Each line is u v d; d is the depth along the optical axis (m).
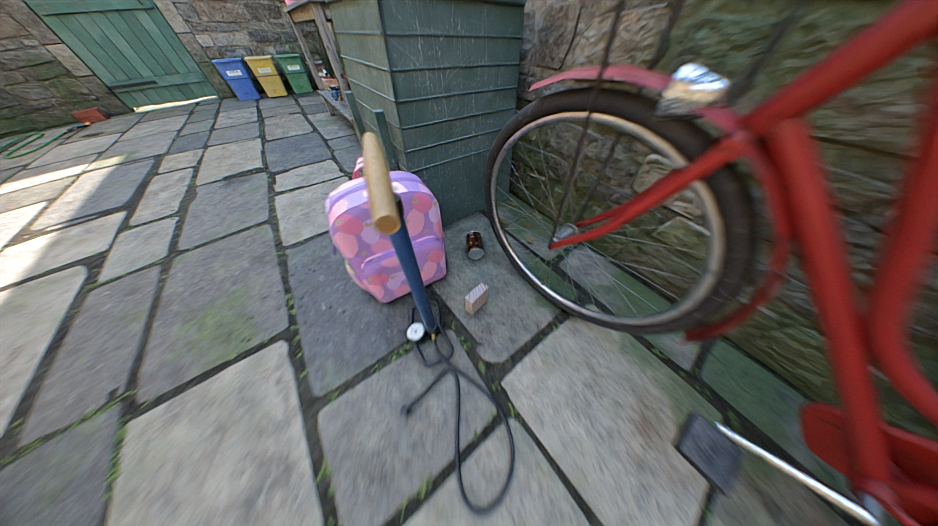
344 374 0.616
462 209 1.078
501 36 0.682
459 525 0.432
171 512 0.421
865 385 0.243
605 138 0.749
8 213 1.097
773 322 0.594
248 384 0.589
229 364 0.622
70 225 1.029
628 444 0.525
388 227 0.200
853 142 0.379
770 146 0.212
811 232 0.218
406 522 0.433
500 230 0.806
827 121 0.392
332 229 0.503
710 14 0.449
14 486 0.423
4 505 0.403
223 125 2.082
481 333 0.710
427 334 0.703
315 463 0.488
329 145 1.743
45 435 0.487
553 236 0.499
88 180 1.342
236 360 0.630
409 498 0.456
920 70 0.296
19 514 0.397
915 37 0.126
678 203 0.661
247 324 0.705
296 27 1.756
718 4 0.434
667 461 0.503
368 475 0.478
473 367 0.640
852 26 0.327
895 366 0.215
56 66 1.967
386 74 0.590
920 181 0.154
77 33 1.936
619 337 0.712
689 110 0.240
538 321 0.744
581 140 0.307
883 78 0.325
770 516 0.439
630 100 0.285
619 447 0.521
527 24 0.769
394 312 0.751
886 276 0.193
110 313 0.713
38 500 0.413
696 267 0.705
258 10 2.588
